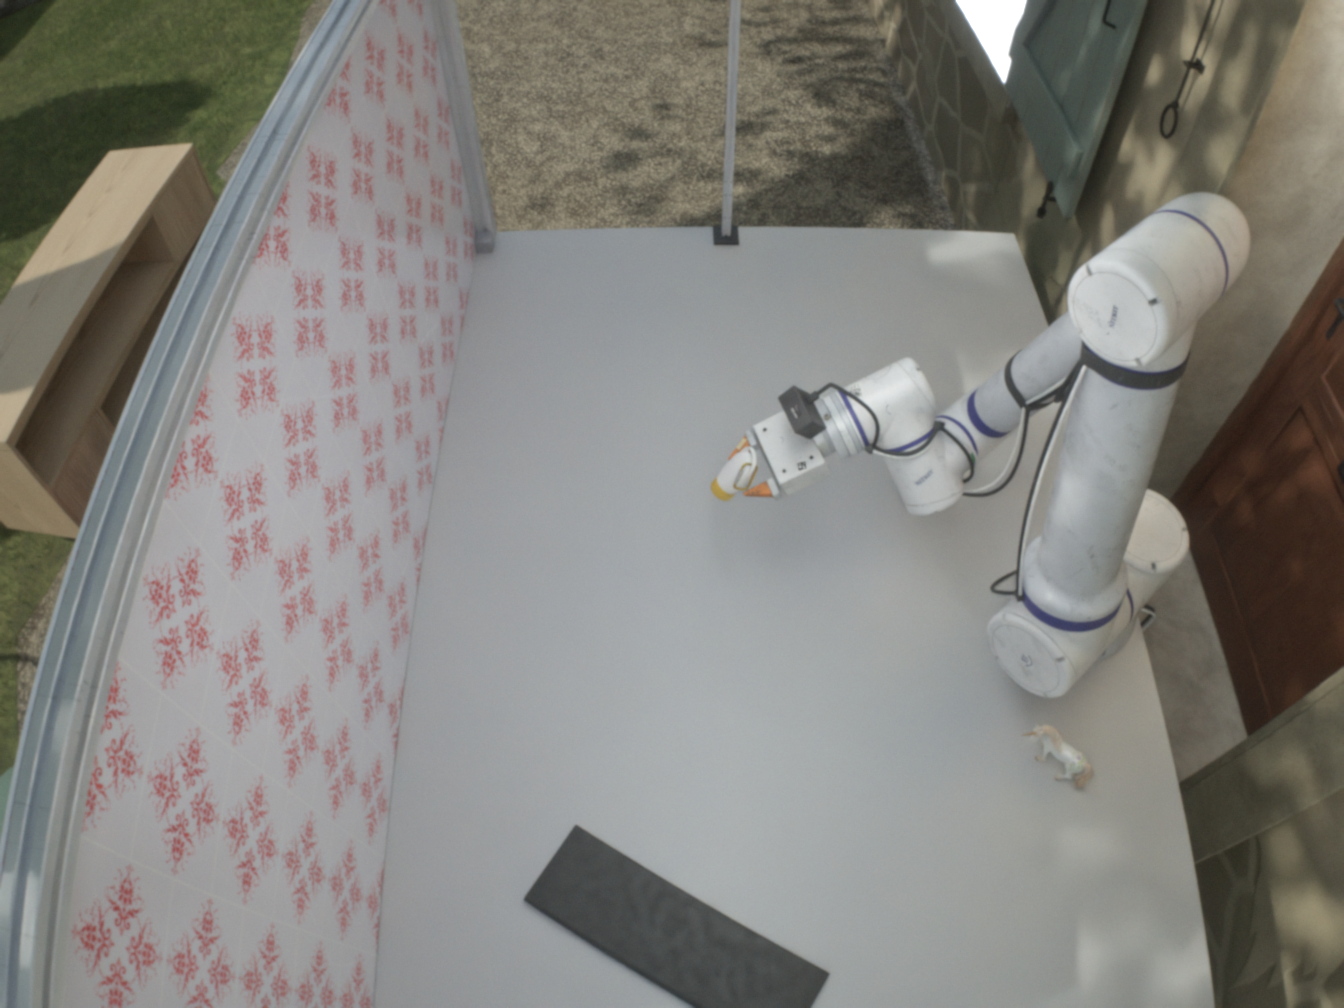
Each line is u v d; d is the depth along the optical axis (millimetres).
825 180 3614
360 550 1273
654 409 1791
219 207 827
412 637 1510
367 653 1287
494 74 4090
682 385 1826
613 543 1620
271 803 927
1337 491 1918
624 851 1318
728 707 1451
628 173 3624
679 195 3543
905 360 1340
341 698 1172
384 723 1348
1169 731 2317
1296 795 1457
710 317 1933
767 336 1904
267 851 902
